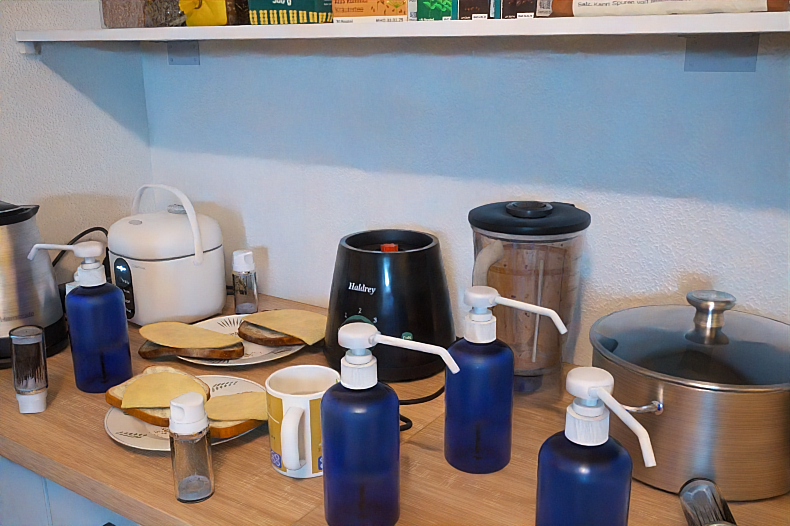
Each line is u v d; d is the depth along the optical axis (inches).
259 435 36.60
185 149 58.45
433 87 45.39
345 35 36.17
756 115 36.21
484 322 32.04
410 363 41.50
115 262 49.65
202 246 49.77
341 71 48.78
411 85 46.19
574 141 41.40
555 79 41.18
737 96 36.47
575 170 41.75
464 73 44.07
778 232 36.87
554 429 36.91
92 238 57.62
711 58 36.62
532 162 43.03
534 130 42.52
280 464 33.06
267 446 35.59
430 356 42.04
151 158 60.86
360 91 48.33
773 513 30.26
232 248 58.13
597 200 41.46
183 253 48.78
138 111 59.26
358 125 49.03
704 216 38.58
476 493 31.75
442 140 45.89
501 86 42.99
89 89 55.60
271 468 33.75
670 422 30.55
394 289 40.90
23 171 52.47
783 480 30.75
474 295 31.67
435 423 37.59
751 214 37.34
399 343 27.30
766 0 27.78
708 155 37.80
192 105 56.93
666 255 40.09
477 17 37.54
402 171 47.99
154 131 59.92
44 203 54.06
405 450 35.14
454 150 45.60
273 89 52.24
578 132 41.16
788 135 35.67
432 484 32.43
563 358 44.81
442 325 42.75
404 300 41.02
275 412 32.44
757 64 35.69
